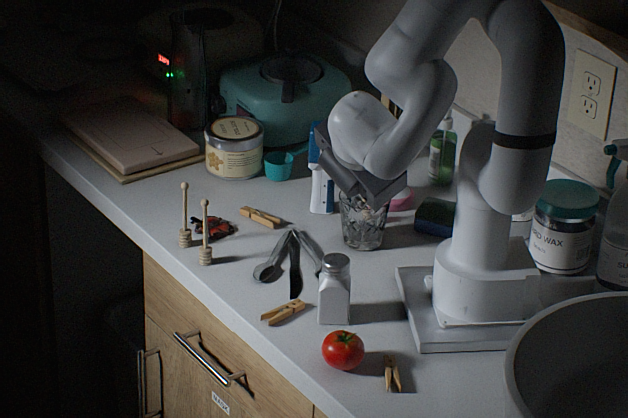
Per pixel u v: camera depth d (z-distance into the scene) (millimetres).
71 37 2851
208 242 2194
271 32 2817
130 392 2764
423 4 1771
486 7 1781
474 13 1784
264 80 2474
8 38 2835
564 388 1847
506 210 1828
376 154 1820
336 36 2653
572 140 2209
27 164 2611
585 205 2096
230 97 2466
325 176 2246
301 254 2174
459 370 1932
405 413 1847
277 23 2789
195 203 2297
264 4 2810
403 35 1786
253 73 2498
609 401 1843
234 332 2053
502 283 1963
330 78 2492
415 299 2046
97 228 2736
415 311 2020
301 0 2730
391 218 2279
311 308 2048
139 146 2403
